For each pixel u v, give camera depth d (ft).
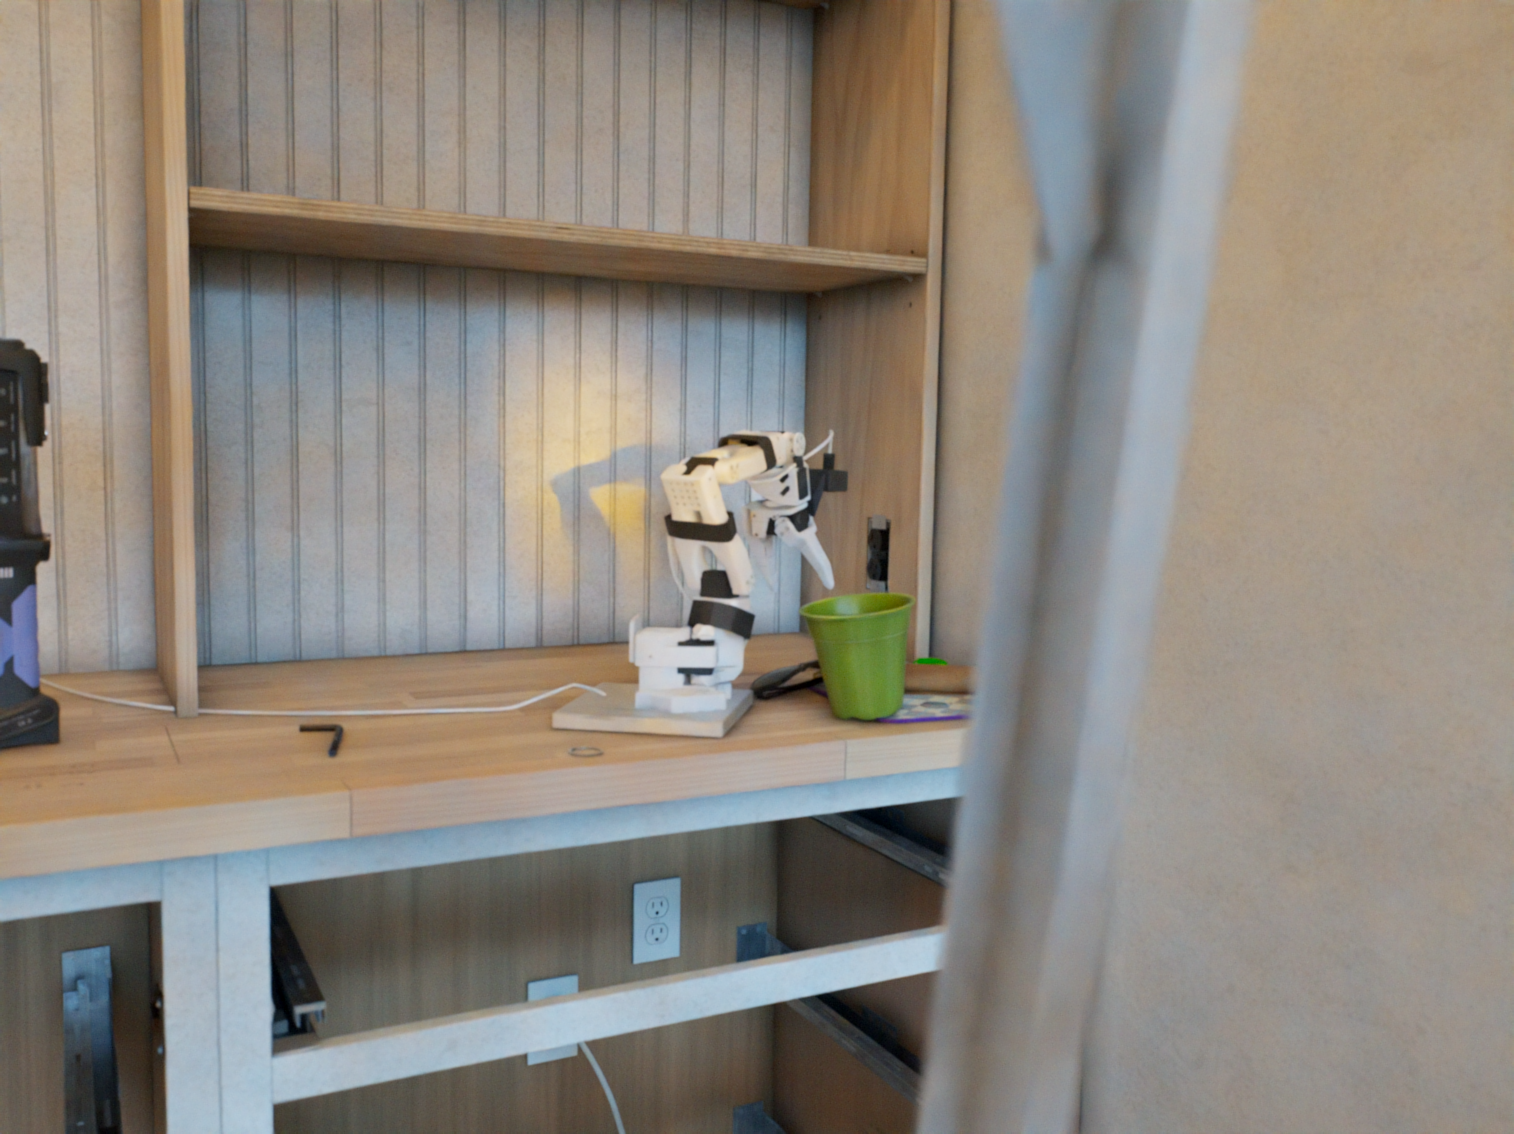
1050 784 1.240
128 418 4.947
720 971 4.078
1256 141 3.989
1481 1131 3.436
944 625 5.469
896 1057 5.404
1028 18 1.014
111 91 4.820
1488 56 3.340
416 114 5.326
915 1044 5.400
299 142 5.130
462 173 5.434
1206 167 1.012
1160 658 4.396
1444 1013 3.520
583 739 4.027
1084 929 1.190
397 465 5.419
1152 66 1.073
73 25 4.746
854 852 5.779
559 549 5.773
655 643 4.283
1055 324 1.142
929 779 4.348
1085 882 1.172
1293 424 3.898
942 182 5.337
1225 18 0.981
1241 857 4.115
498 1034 3.739
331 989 5.471
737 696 4.474
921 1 5.340
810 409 6.215
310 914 5.402
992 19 5.084
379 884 5.521
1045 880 1.256
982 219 5.172
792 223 6.145
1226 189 4.096
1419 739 3.563
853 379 5.873
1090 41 1.078
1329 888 3.831
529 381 5.640
